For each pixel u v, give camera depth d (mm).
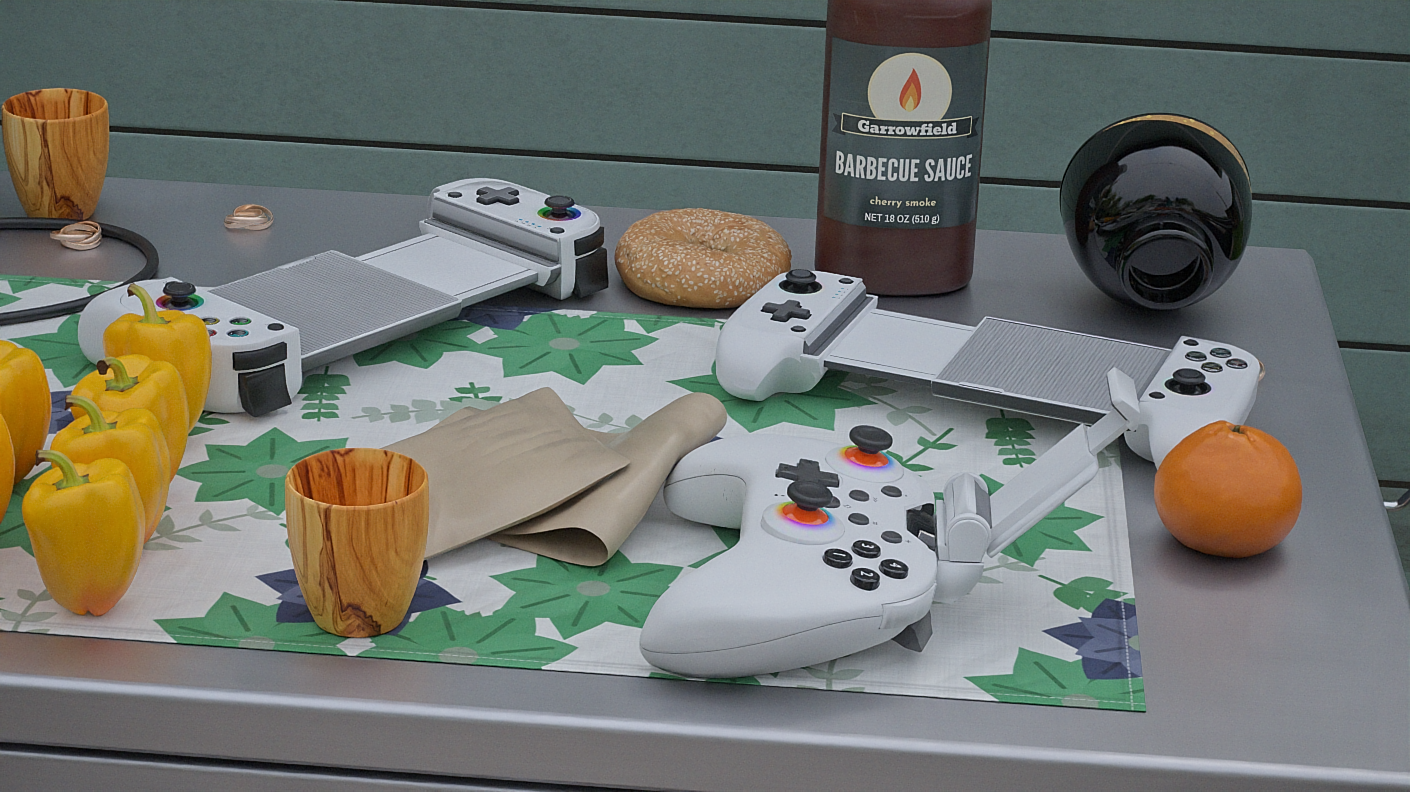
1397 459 3055
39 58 3005
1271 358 1412
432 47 2965
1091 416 1286
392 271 1427
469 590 1163
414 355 1378
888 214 1448
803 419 1326
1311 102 2912
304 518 1098
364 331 1344
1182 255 1424
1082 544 1219
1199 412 1267
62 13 2984
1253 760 1063
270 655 1111
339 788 1100
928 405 1345
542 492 1192
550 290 1444
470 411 1311
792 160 2981
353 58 2977
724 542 1210
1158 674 1120
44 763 1107
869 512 1146
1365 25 2876
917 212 1448
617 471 1203
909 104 1425
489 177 3015
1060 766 1064
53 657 1103
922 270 1461
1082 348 1348
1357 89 2902
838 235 1460
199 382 1258
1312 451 1314
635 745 1075
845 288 1383
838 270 1467
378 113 2998
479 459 1218
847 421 1326
